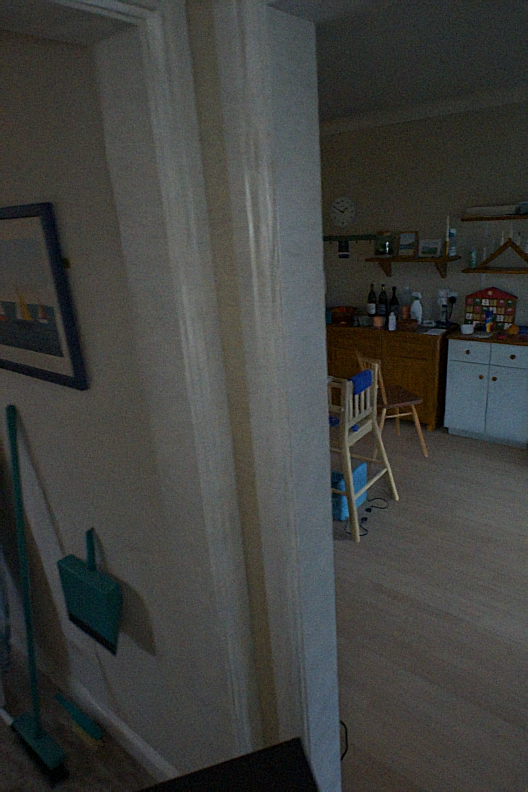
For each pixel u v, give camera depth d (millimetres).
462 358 3722
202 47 733
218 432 917
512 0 1774
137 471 1210
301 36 722
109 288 1052
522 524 2880
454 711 1877
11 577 2087
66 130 980
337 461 3734
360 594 2466
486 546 2726
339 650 2169
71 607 1554
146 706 1626
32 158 1078
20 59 999
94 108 912
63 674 2027
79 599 1499
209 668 1127
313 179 798
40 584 1892
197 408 880
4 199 1200
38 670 2188
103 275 1051
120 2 650
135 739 1753
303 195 784
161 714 1572
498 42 2278
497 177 3571
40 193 1100
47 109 996
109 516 1373
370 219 4244
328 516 1015
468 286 3923
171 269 801
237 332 866
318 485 963
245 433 932
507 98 3382
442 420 4264
